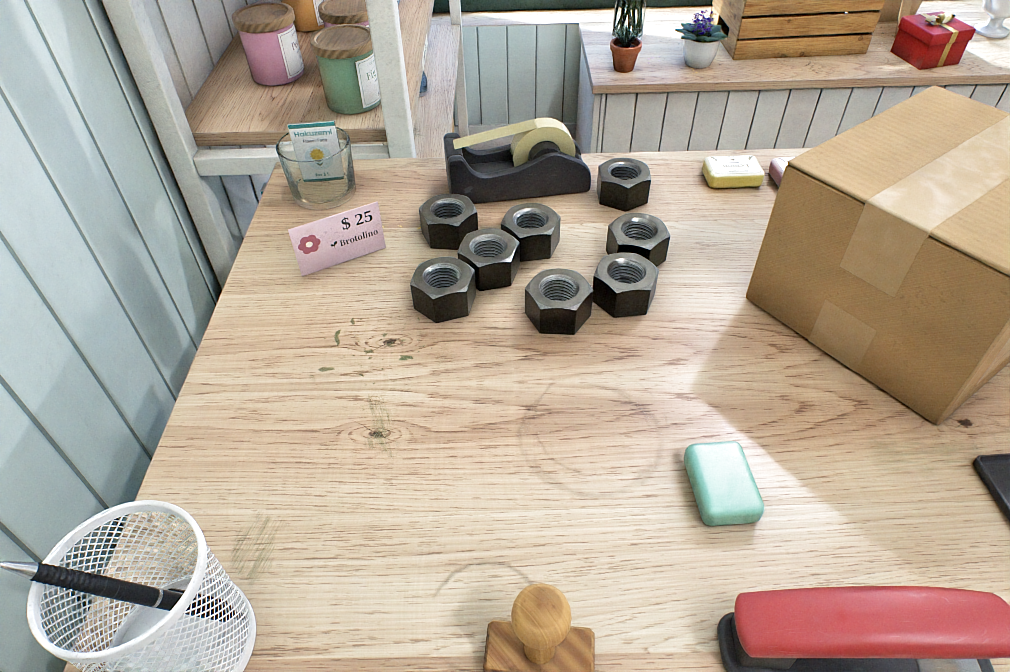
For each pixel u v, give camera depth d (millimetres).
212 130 931
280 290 635
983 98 1988
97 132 788
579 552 446
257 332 596
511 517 465
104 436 788
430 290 583
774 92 1970
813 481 479
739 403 529
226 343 588
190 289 1010
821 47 2011
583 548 448
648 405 530
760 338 577
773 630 364
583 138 2271
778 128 2051
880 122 548
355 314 610
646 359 564
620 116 2019
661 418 521
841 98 1984
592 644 390
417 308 607
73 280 738
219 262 1045
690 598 423
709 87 1941
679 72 1975
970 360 463
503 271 616
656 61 2030
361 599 427
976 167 498
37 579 331
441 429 518
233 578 439
